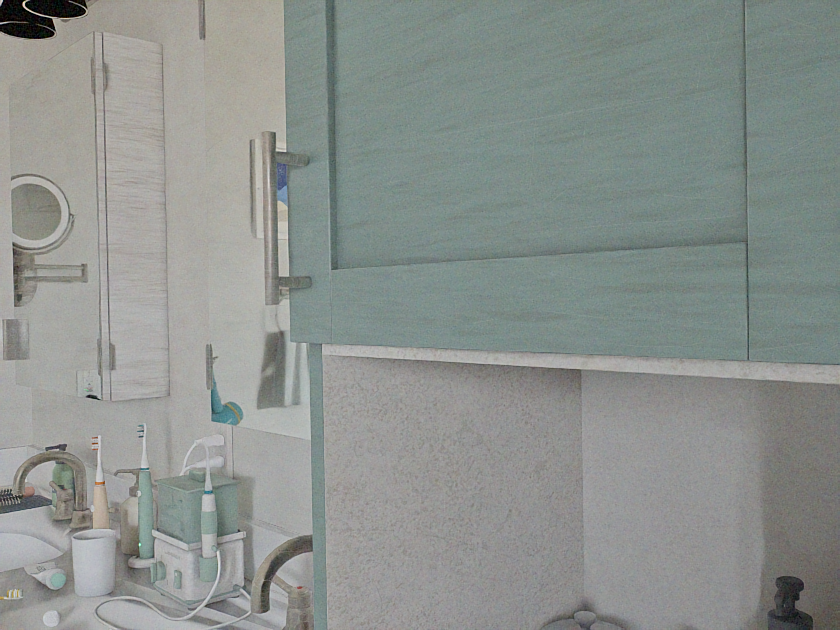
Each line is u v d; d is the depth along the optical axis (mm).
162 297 1666
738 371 419
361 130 615
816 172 369
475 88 529
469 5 532
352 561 700
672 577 843
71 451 2085
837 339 364
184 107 1607
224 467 1513
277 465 1395
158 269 1661
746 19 391
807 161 372
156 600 1342
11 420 2260
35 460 1734
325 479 681
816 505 736
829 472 728
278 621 1244
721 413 800
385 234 597
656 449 853
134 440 1809
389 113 591
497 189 518
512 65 506
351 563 700
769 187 385
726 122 407
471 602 799
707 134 414
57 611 1301
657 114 435
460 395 789
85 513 1796
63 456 1772
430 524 762
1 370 2243
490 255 523
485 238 526
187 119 1599
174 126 1639
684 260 417
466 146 536
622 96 450
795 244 377
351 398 700
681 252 418
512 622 840
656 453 853
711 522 810
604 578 903
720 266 403
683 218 425
